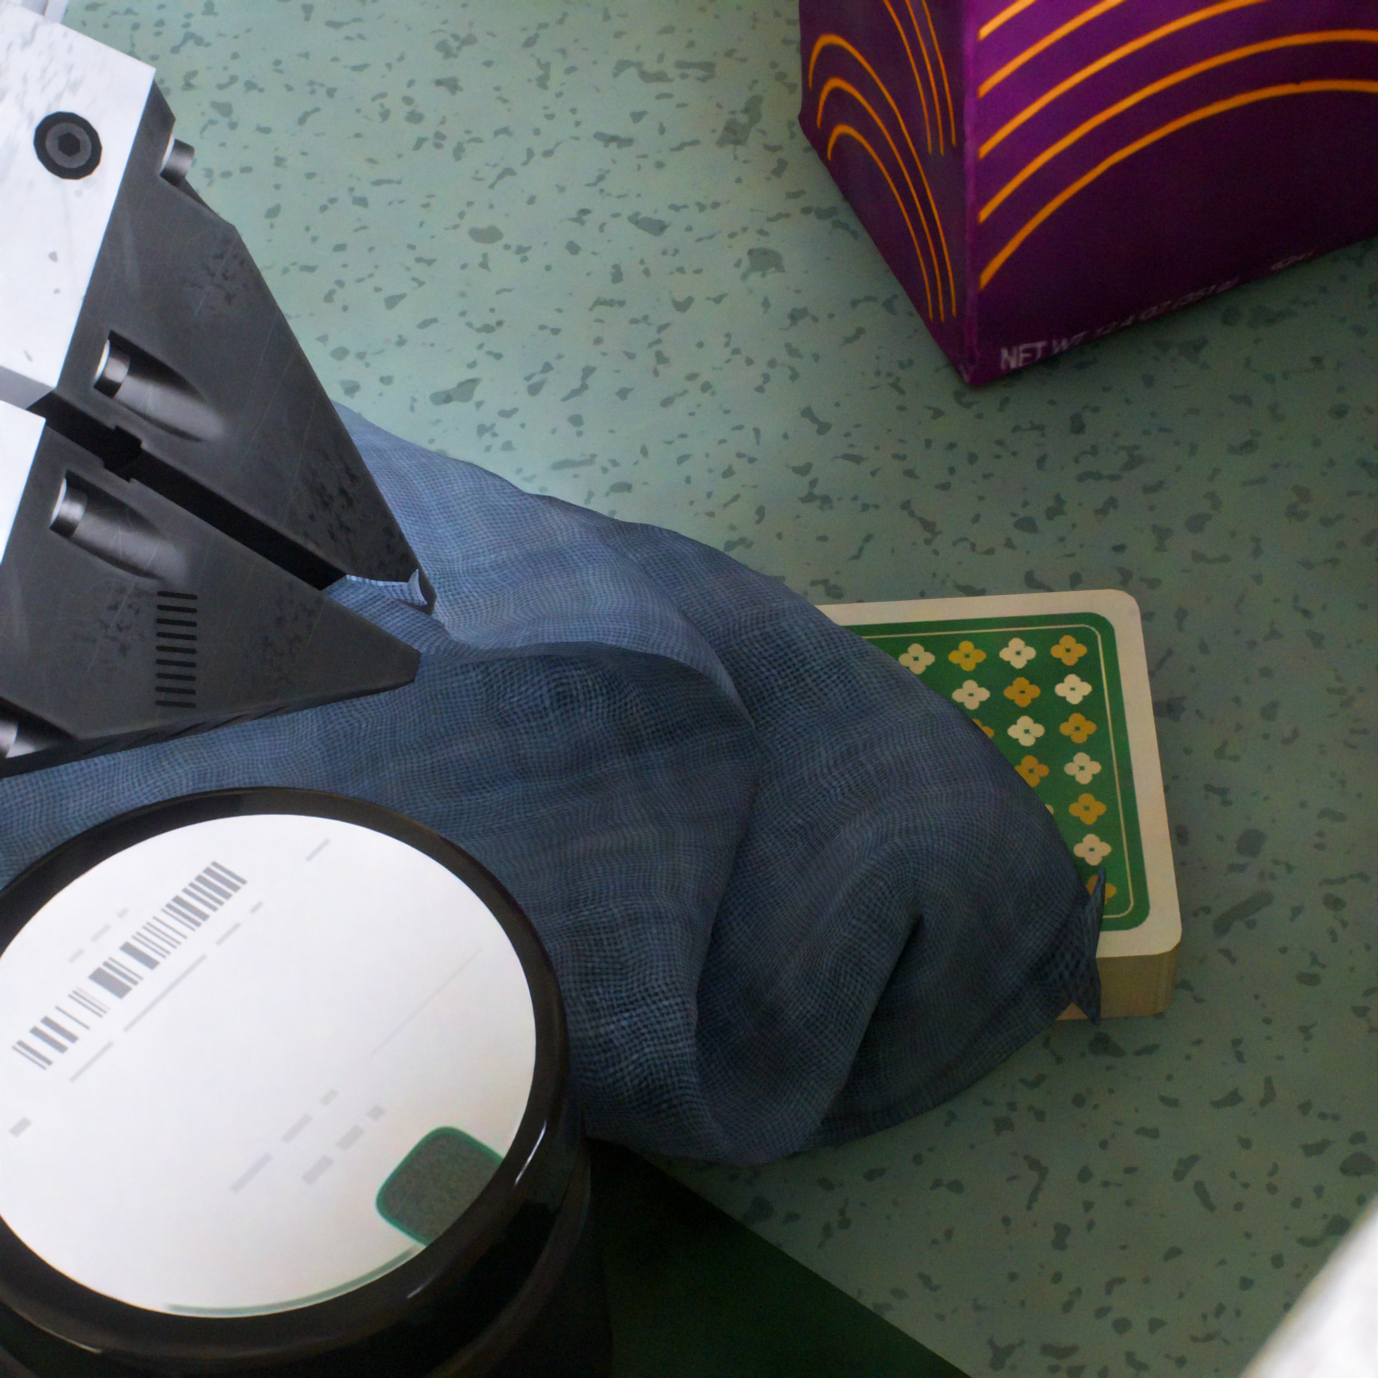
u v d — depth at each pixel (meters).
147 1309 0.360
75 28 0.586
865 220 0.548
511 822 0.467
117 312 0.416
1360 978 0.474
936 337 0.535
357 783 0.480
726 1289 0.447
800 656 0.477
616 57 0.577
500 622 0.464
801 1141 0.438
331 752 0.487
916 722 0.466
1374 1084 0.465
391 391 0.539
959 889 0.442
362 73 0.577
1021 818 0.456
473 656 0.456
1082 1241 0.454
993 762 0.461
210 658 0.425
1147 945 0.460
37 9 0.433
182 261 0.425
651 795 0.464
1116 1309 0.449
